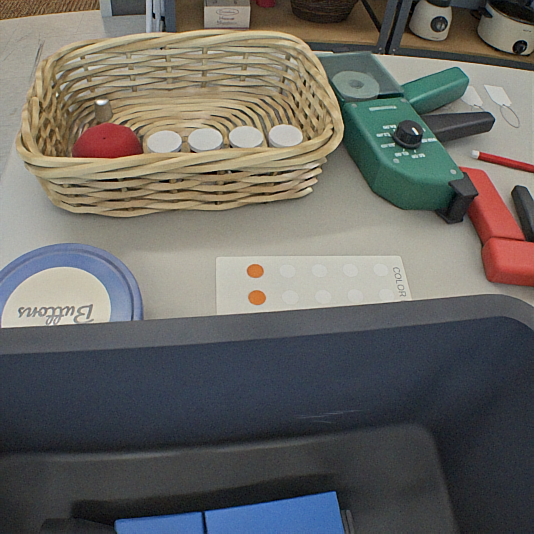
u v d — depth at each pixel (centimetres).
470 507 26.3
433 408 29.5
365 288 37.9
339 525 24.5
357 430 30.9
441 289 38.4
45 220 39.6
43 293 31.2
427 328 21.9
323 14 176.0
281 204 42.3
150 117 47.1
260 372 23.0
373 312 21.7
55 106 42.5
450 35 186.3
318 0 186.3
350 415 29.1
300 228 40.9
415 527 27.6
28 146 35.0
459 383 26.8
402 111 44.7
